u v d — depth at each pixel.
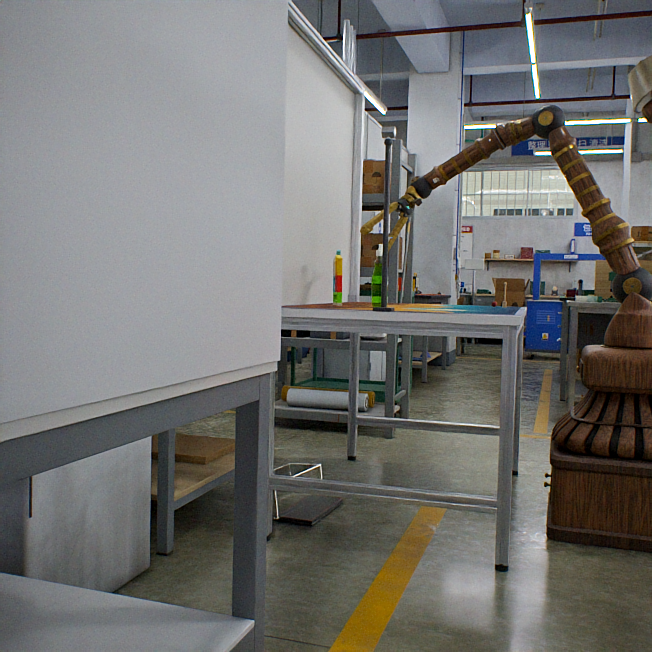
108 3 0.869
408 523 2.717
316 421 4.707
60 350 0.812
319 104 3.050
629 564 2.361
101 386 0.884
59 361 0.811
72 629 1.331
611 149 10.250
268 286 1.347
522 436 4.385
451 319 2.277
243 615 1.395
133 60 0.921
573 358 4.959
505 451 2.266
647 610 2.022
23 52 0.741
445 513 2.848
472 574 2.246
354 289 3.663
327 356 5.529
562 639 1.841
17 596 1.464
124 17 0.899
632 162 11.234
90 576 1.936
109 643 1.284
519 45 8.001
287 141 2.684
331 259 3.315
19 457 0.781
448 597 2.074
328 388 4.873
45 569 1.762
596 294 5.718
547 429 4.629
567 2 7.274
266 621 1.899
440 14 7.445
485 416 5.048
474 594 2.099
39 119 0.767
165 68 0.991
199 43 1.075
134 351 0.947
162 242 1.001
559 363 8.887
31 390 0.771
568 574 2.265
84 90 0.833
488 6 7.427
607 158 11.298
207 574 2.195
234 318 1.219
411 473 3.449
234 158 1.196
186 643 1.290
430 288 8.258
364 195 4.222
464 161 2.924
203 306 1.117
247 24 1.222
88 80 0.839
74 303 0.831
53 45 0.782
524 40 7.984
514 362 2.239
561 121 2.758
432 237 8.230
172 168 1.018
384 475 3.400
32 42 0.753
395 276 4.180
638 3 7.255
